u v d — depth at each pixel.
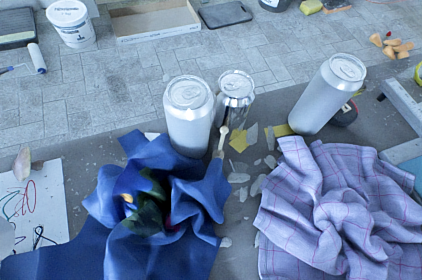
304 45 1.799
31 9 1.598
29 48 1.458
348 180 0.400
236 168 0.418
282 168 0.397
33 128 1.275
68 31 1.438
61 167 0.389
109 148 0.412
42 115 1.315
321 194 0.404
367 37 1.919
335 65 0.340
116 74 1.498
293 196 0.387
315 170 0.388
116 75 1.494
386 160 0.434
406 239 0.348
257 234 0.370
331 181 0.400
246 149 0.438
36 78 1.424
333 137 0.469
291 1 2.046
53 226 0.347
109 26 1.689
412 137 0.488
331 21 1.970
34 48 1.458
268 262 0.349
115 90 1.441
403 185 0.411
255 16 1.903
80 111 1.351
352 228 0.344
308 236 0.357
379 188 0.407
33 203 0.359
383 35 1.951
